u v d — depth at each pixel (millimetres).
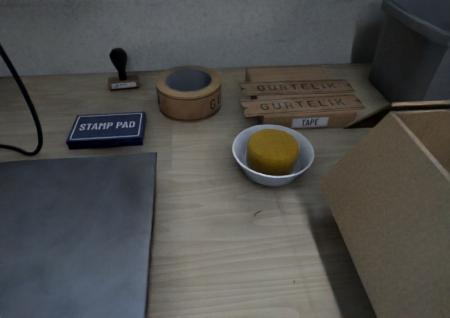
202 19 622
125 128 483
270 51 681
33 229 309
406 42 504
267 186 418
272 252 345
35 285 267
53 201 336
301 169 431
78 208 329
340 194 296
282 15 633
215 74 549
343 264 335
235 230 366
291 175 390
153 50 653
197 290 312
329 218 380
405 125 266
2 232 306
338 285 317
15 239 300
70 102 567
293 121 497
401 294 218
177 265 332
